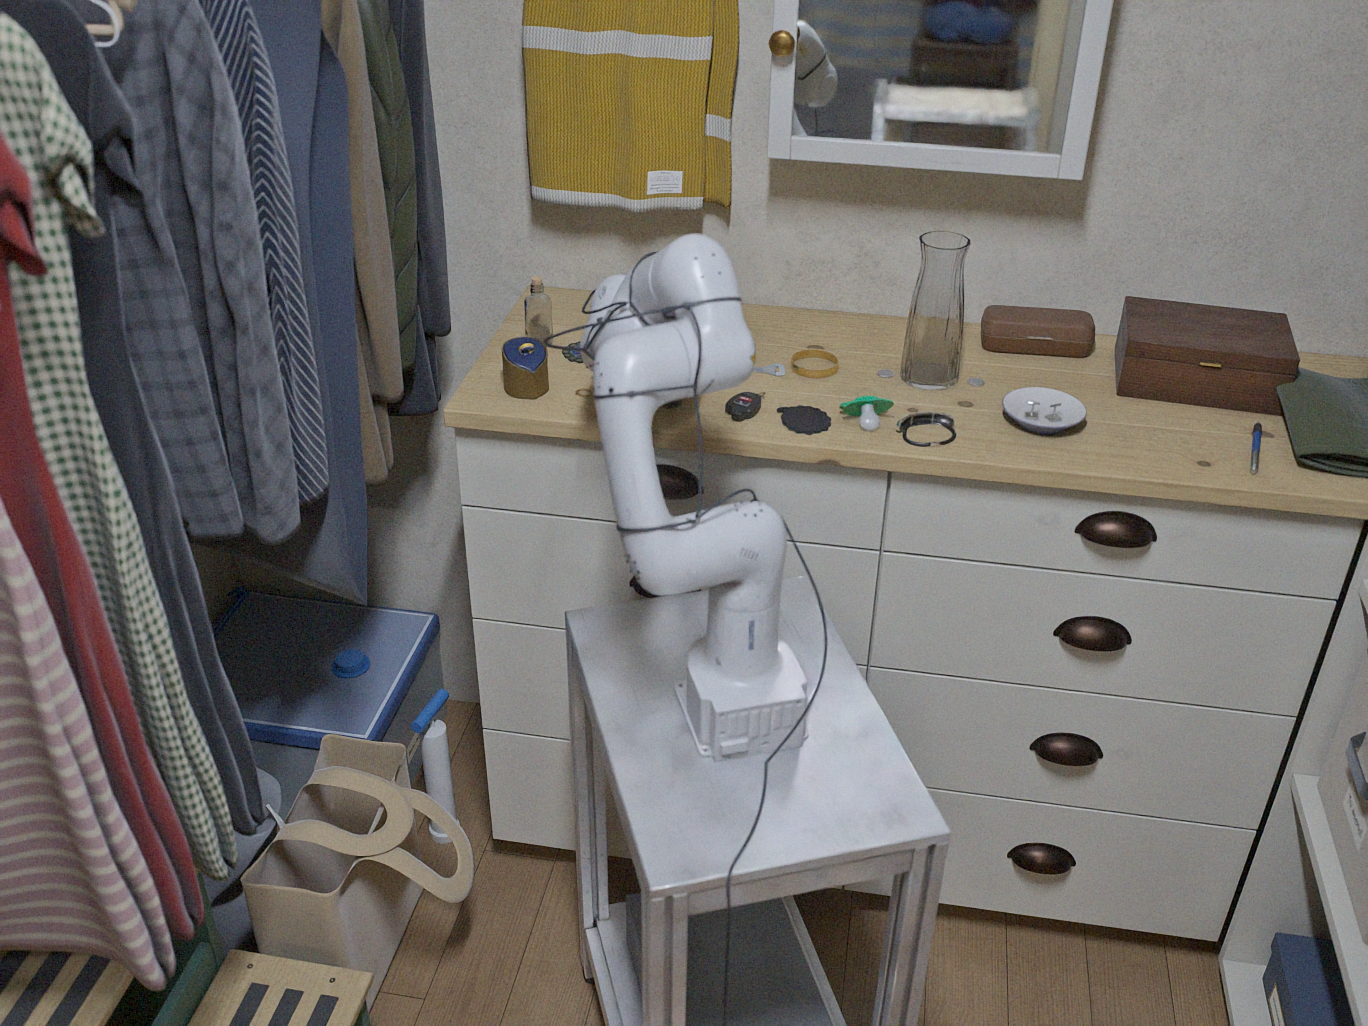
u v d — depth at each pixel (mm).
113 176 1146
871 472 1747
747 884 1387
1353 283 1900
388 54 1682
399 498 2411
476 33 1932
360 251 1670
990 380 1873
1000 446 1721
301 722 2244
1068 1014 2059
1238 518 1688
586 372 1881
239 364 1420
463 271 2143
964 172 1915
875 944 2169
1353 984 1546
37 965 1562
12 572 1106
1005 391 1846
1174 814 1967
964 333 1999
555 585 1942
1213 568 1733
